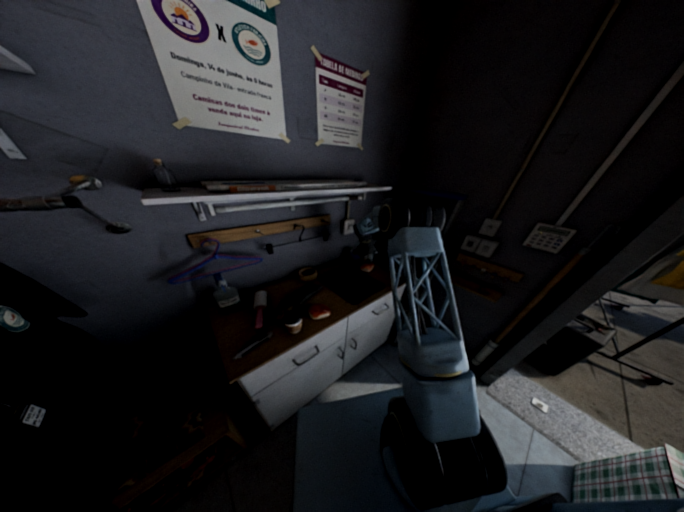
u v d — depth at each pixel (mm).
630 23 559
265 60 572
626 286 1448
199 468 752
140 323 713
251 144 654
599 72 622
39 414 348
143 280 653
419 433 277
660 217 579
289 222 883
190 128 545
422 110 1049
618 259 666
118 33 409
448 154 1029
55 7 358
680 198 546
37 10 350
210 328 914
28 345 391
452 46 866
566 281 855
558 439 1007
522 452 955
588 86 646
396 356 1397
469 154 959
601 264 727
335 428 382
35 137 408
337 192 748
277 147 709
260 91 599
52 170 440
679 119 555
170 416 757
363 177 1049
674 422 1109
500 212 947
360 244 937
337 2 611
